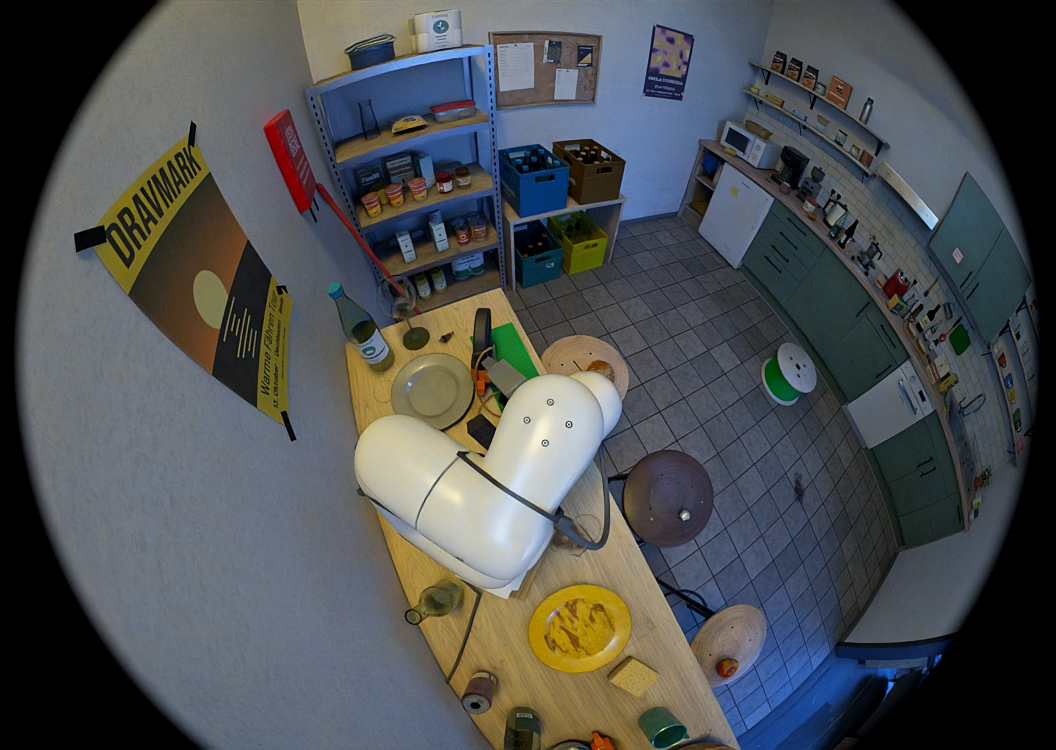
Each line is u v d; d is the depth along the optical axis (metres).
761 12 0.926
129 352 0.121
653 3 0.993
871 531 1.153
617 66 1.406
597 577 0.541
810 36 0.779
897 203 0.973
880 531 1.123
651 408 1.802
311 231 0.767
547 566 0.557
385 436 0.217
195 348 0.230
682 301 2.250
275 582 0.216
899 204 0.958
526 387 0.229
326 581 0.310
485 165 1.769
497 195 1.568
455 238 1.872
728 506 1.463
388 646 0.337
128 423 0.106
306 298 0.639
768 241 1.979
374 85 1.078
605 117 1.734
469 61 1.158
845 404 1.686
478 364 0.689
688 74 1.522
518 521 0.185
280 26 0.403
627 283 2.330
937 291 0.835
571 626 0.480
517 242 2.404
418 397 0.749
